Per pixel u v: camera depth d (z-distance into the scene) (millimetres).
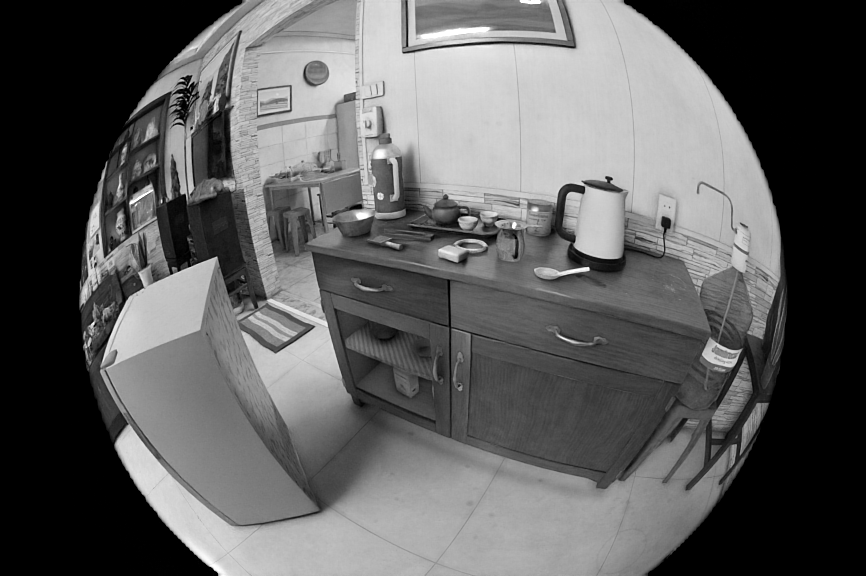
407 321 961
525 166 1002
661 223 789
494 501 963
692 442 696
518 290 715
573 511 854
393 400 1320
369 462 1147
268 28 1115
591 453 843
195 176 2172
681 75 460
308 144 3737
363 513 926
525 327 766
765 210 435
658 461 928
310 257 3091
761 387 403
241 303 2222
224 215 1769
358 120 1223
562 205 766
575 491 936
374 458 1167
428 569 708
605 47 601
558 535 771
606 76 676
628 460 767
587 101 769
